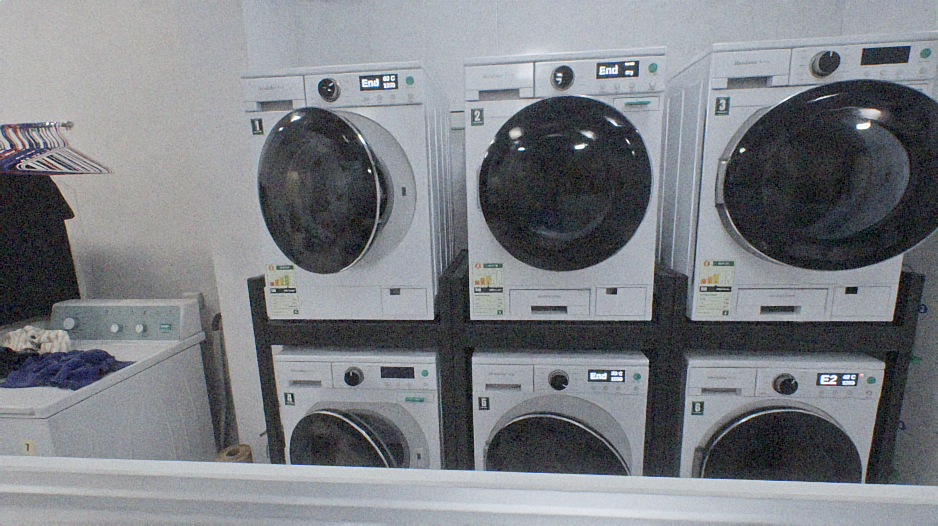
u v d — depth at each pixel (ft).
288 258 4.325
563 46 6.025
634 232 3.604
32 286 6.007
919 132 3.204
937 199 3.230
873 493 0.323
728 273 4.213
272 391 4.964
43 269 6.169
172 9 6.466
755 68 3.829
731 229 4.153
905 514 0.302
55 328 6.117
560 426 4.227
